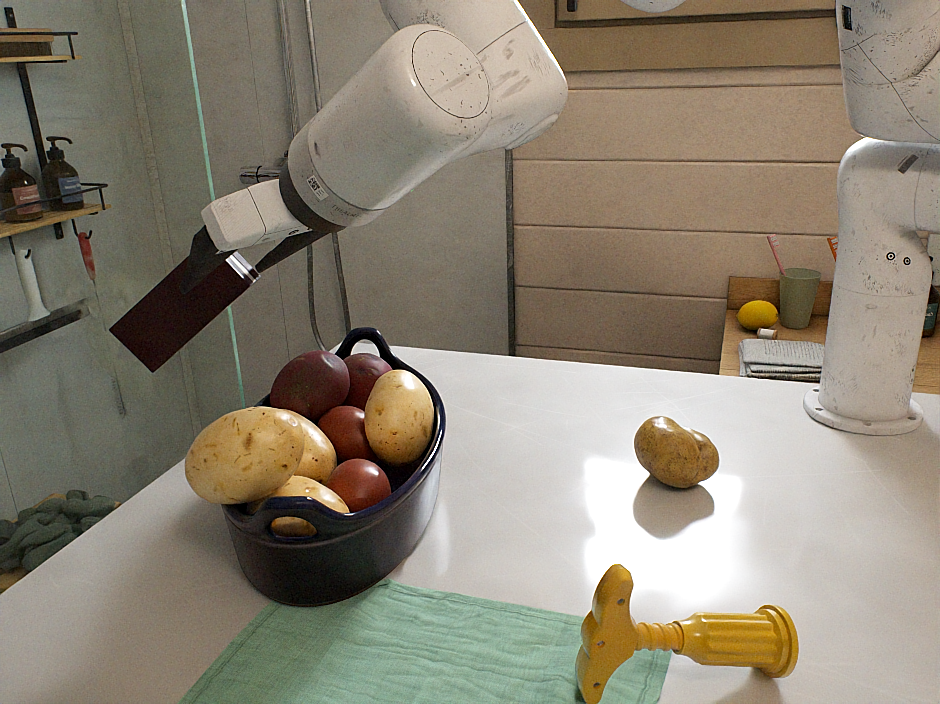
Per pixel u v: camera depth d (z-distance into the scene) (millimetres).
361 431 825
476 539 746
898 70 741
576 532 751
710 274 1728
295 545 627
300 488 668
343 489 707
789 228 1648
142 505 821
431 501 758
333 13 1771
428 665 597
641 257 1760
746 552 715
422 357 1175
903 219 840
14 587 704
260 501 670
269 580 655
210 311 705
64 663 615
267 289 2074
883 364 893
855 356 902
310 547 628
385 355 953
